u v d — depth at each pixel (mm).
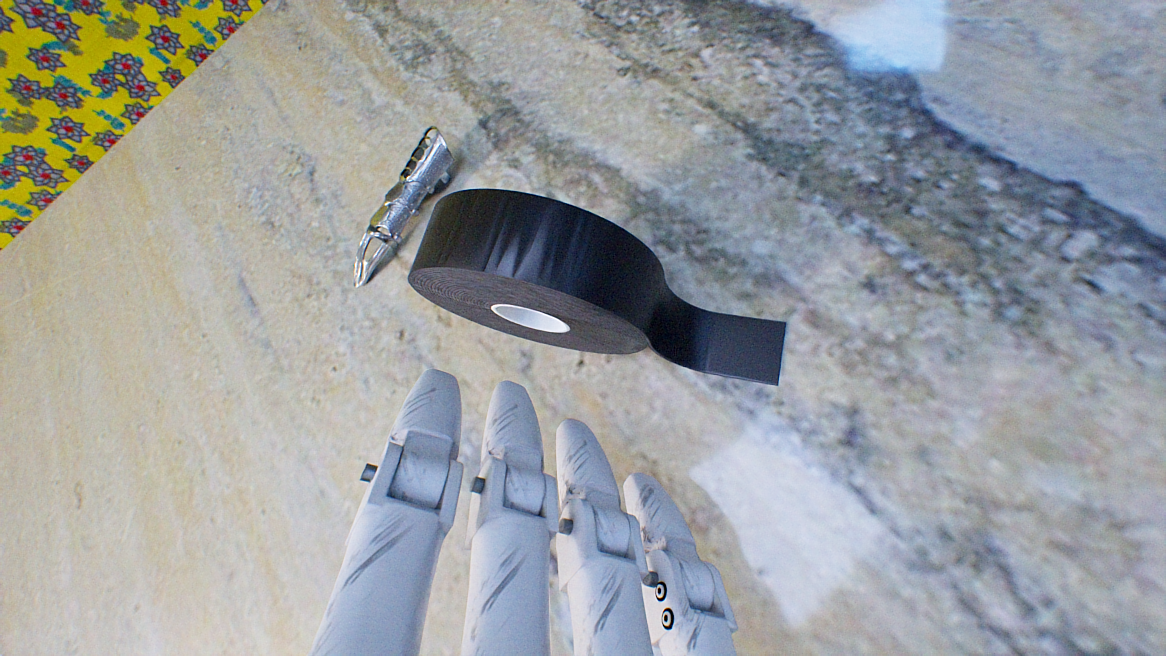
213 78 369
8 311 342
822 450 155
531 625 68
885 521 143
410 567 65
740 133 206
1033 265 155
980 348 151
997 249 159
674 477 166
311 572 196
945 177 173
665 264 195
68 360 299
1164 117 158
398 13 321
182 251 302
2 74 321
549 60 259
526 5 282
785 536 150
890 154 182
